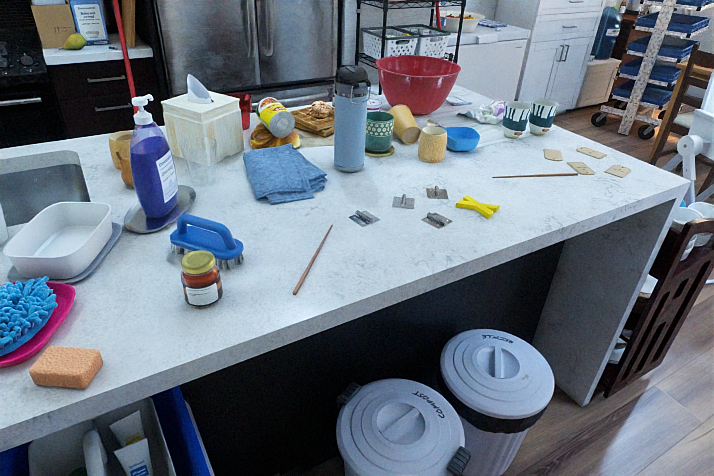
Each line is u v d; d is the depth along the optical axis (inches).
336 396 55.96
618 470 62.49
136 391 27.14
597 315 64.09
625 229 57.56
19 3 97.39
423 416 49.14
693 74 127.47
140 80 93.67
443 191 46.95
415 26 113.29
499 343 58.38
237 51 95.06
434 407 50.57
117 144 46.40
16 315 28.34
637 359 67.52
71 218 38.53
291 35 98.95
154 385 27.59
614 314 61.80
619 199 47.19
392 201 44.99
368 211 43.27
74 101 89.73
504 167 52.35
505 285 63.22
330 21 101.85
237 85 98.34
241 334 29.99
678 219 60.04
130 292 32.84
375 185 47.56
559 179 50.40
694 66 126.06
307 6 97.71
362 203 44.44
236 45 94.41
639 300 66.83
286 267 35.89
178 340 29.36
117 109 94.11
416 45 105.73
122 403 27.05
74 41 86.60
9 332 27.91
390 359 57.93
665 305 62.22
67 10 86.77
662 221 53.52
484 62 137.80
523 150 56.55
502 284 62.71
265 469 55.85
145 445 32.68
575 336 68.19
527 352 57.70
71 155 51.76
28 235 35.08
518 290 65.65
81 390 26.05
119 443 34.29
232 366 44.99
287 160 48.57
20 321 28.17
